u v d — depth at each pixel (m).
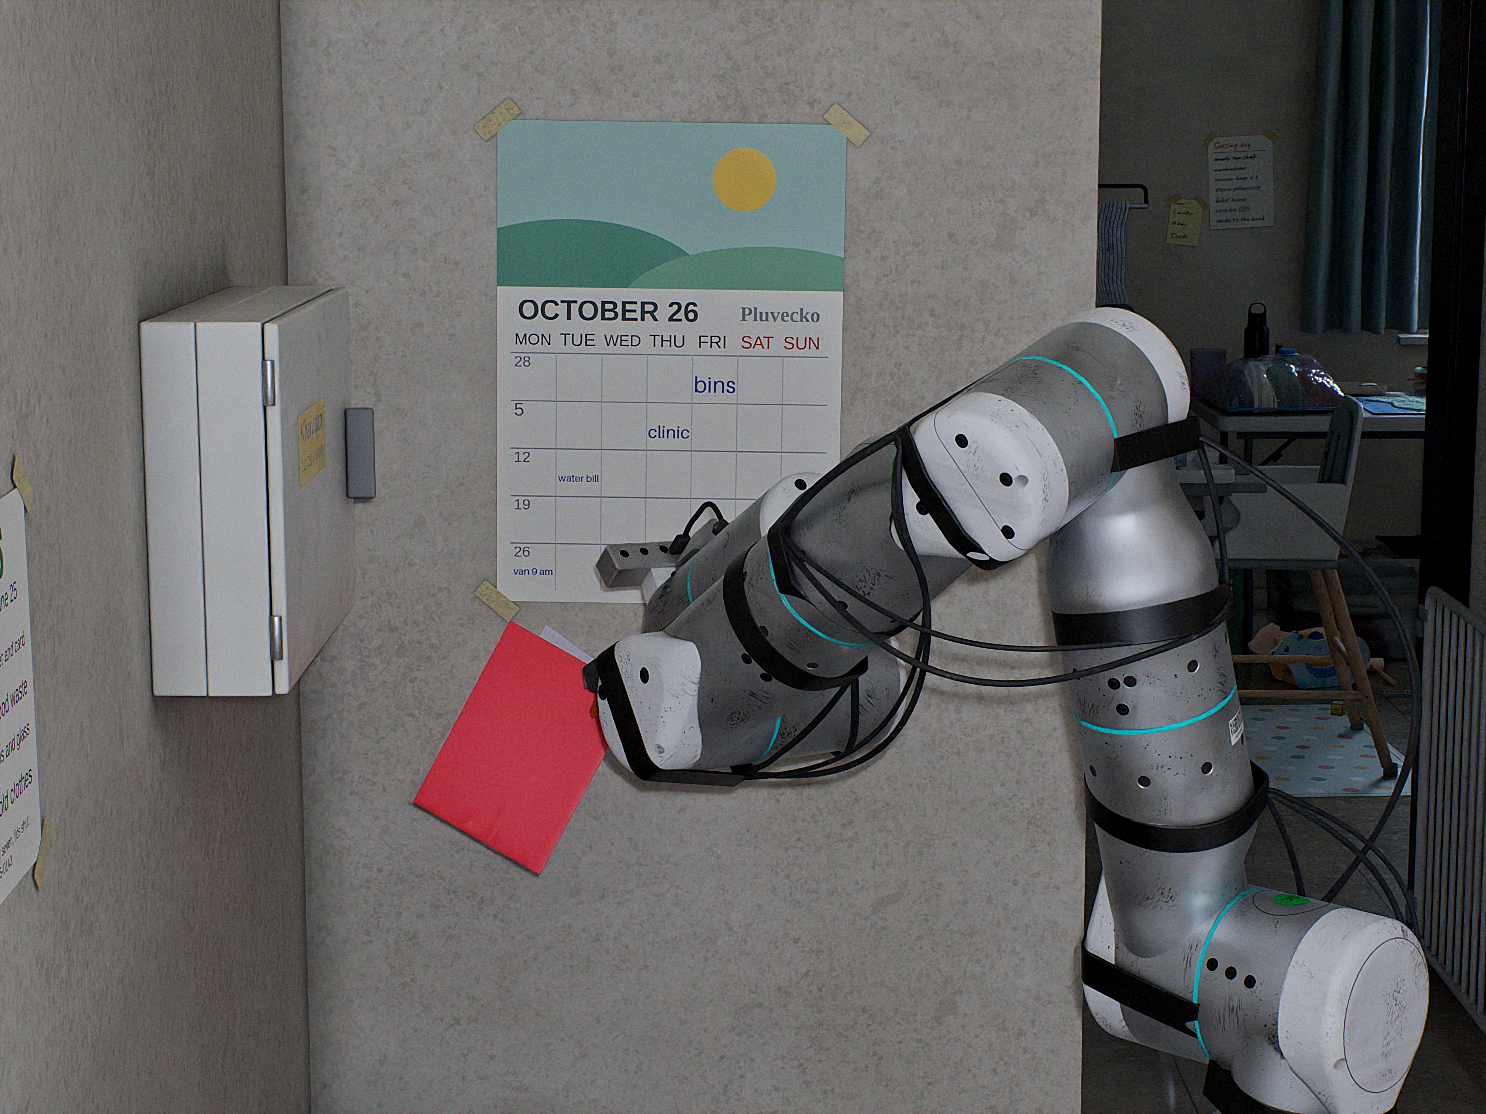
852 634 1.808
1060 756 2.526
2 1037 1.512
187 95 2.017
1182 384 1.730
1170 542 1.719
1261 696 7.230
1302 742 7.578
